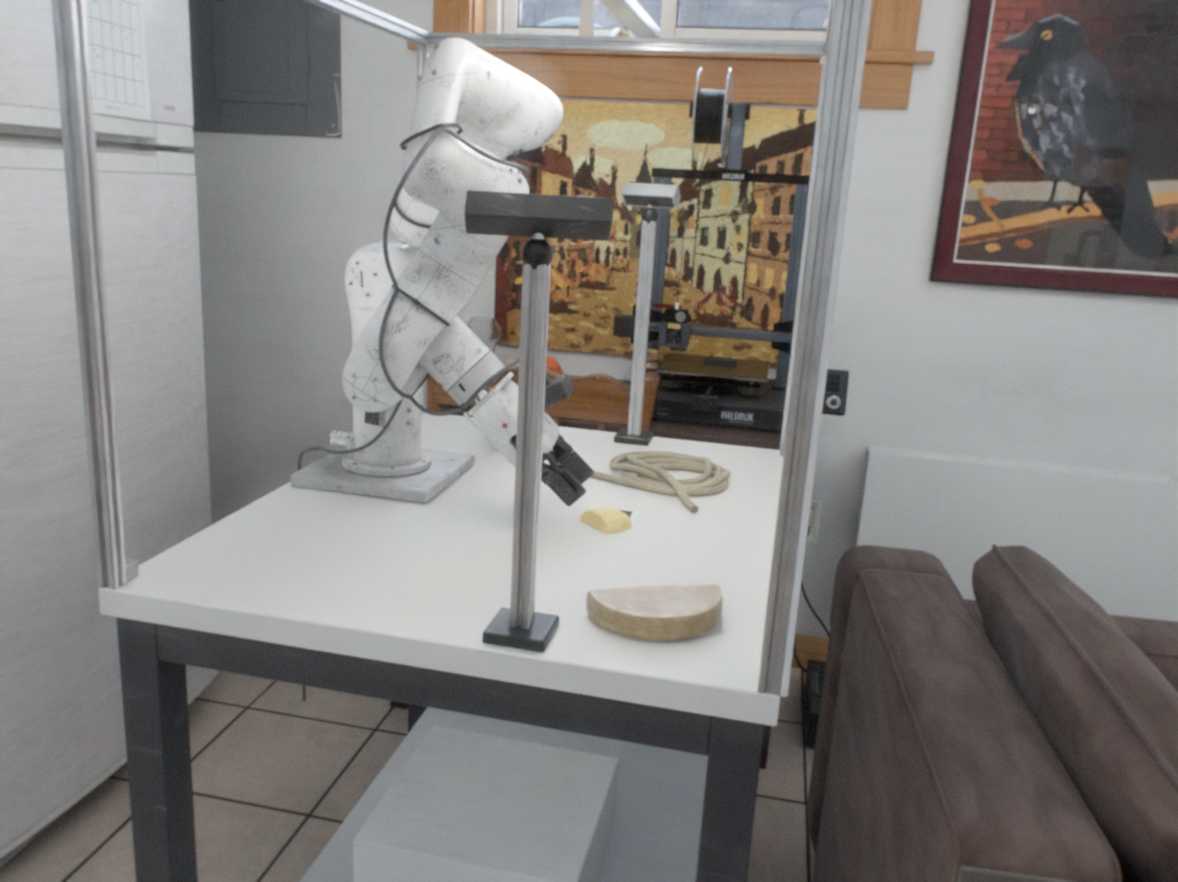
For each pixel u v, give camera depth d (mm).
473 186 1063
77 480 1669
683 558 1131
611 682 864
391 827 1300
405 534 1160
